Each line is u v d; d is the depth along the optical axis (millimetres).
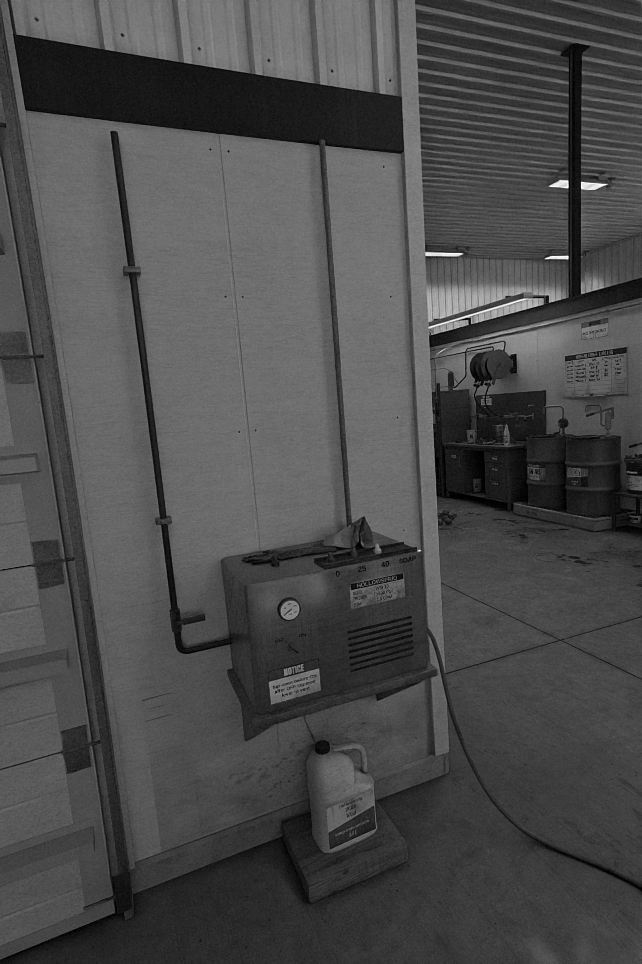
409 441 2171
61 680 1700
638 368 6180
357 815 1956
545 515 6764
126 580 1819
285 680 1682
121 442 1767
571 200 6787
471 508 7878
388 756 2295
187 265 1785
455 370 9317
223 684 1987
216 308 1834
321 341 1986
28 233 1516
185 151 1747
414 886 1864
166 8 1686
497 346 8274
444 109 7630
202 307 1817
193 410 1842
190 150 1752
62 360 1656
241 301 1863
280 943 1707
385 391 2106
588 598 4232
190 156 1754
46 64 1568
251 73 1793
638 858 1914
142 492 1808
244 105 1779
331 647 1731
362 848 1944
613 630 3657
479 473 8438
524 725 2697
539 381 7576
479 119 8031
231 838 2043
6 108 1469
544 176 10307
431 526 2225
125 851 1806
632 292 6114
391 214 2036
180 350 1805
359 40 1918
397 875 1911
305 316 1954
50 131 1606
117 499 1781
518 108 7803
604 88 7483
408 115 1994
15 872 1651
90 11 1613
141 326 1707
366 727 2239
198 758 1982
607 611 3966
